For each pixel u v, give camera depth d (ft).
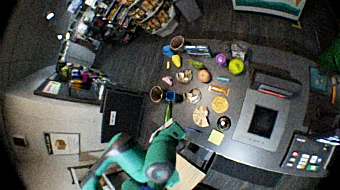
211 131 1.896
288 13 2.313
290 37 2.770
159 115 2.651
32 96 1.734
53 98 2.861
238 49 1.548
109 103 4.724
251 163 1.296
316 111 0.661
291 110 1.076
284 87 0.964
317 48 1.601
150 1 4.542
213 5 5.624
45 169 1.382
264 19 3.673
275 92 1.213
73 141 3.328
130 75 8.900
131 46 9.940
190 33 6.242
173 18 6.330
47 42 4.628
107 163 0.667
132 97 5.930
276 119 1.238
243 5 3.834
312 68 0.787
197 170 1.801
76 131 3.530
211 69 2.135
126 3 4.311
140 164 0.768
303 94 0.942
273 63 1.408
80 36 11.958
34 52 2.678
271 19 3.412
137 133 6.558
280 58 1.318
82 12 13.291
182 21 6.820
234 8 4.395
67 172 2.324
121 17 7.543
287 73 1.211
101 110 4.599
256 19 3.961
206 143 1.891
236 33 4.608
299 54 2.476
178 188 1.887
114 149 0.718
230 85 1.864
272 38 3.435
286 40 2.938
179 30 6.795
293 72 1.126
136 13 4.961
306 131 0.755
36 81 2.826
